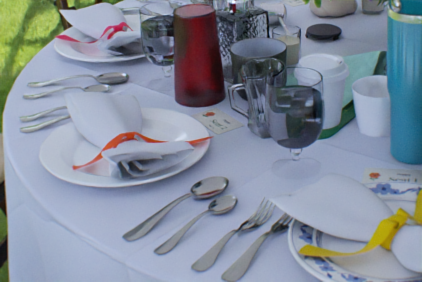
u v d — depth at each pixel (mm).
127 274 1078
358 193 1081
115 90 1557
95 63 1683
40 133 1411
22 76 1642
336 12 1828
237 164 1280
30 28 4286
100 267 1110
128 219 1154
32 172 1288
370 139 1326
